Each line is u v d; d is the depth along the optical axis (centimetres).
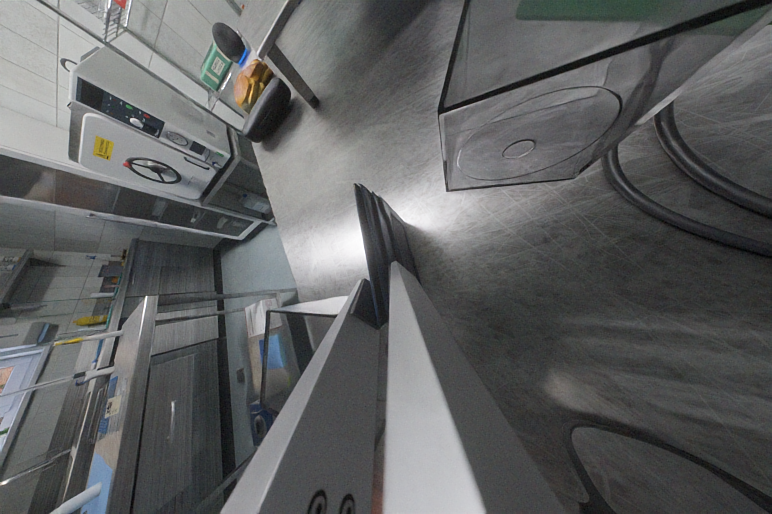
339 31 27.2
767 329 6.2
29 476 117.8
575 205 9.4
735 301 6.6
